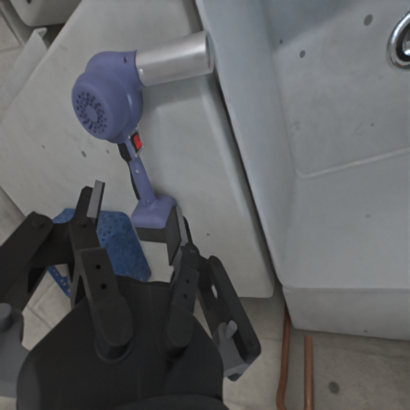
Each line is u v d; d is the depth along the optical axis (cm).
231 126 37.8
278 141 48.2
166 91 32.2
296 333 47.9
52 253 10.9
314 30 44.8
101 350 7.9
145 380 8.2
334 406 36.9
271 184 40.8
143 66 26.2
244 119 31.9
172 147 36.9
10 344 7.5
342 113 50.2
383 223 40.9
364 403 35.4
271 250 38.8
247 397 44.0
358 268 37.9
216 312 13.5
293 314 45.4
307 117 53.3
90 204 12.9
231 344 12.0
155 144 37.9
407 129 47.2
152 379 8.3
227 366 11.0
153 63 25.7
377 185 47.2
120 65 27.1
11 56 78.3
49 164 53.4
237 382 46.8
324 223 47.7
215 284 13.8
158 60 25.4
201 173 37.3
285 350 44.5
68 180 53.8
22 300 9.4
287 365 42.9
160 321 10.1
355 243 41.1
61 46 35.1
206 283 15.0
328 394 38.3
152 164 40.6
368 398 35.6
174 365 9.0
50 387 6.8
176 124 34.4
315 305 41.6
